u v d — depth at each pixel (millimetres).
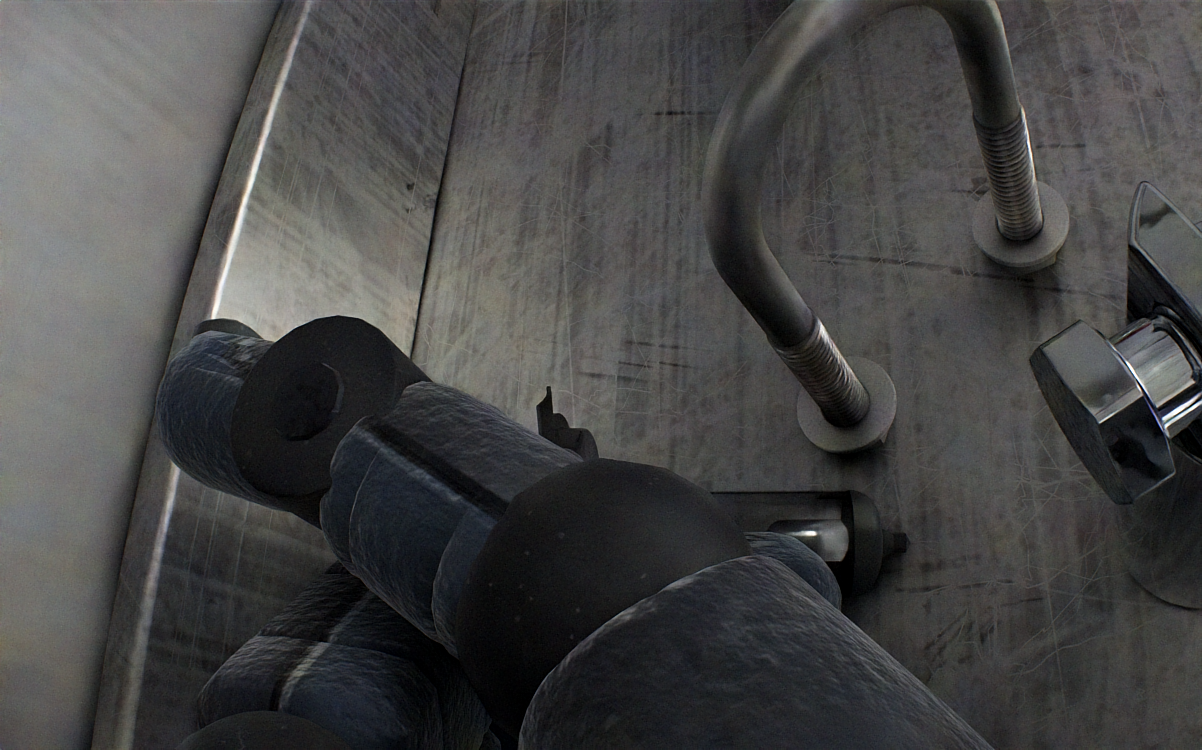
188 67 186
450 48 253
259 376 78
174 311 176
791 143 191
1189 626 119
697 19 220
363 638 70
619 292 197
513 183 228
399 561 66
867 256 172
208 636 154
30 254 147
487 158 237
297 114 194
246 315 174
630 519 60
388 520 67
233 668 64
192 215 183
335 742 59
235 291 172
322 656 67
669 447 176
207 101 190
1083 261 150
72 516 148
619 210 207
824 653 52
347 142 208
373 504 68
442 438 69
